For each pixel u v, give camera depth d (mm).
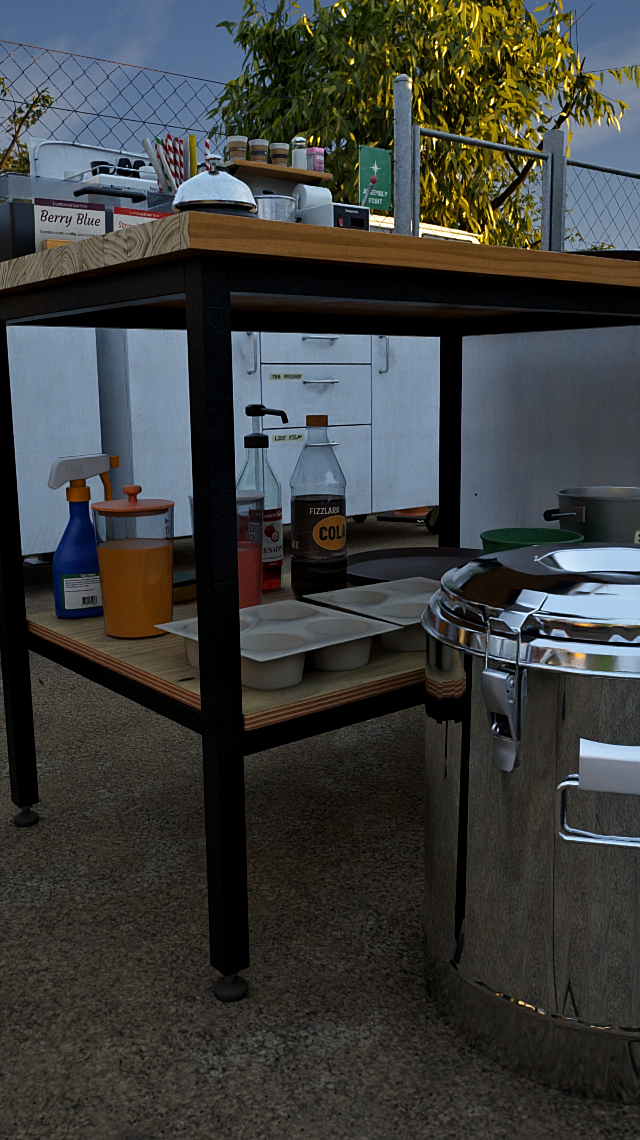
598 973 836
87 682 2096
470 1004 922
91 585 1369
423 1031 952
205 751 968
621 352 1710
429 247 993
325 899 1199
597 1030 843
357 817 1425
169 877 1258
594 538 1437
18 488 2859
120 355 3053
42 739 1759
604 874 820
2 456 1317
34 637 1355
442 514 1887
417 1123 834
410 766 1612
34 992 1023
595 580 860
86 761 1653
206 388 887
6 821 1428
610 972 833
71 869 1283
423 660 1143
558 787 809
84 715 1885
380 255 955
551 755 821
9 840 1368
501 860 868
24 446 2853
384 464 3743
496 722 833
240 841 981
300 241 893
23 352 2815
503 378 1921
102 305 1022
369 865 1282
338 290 966
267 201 3703
